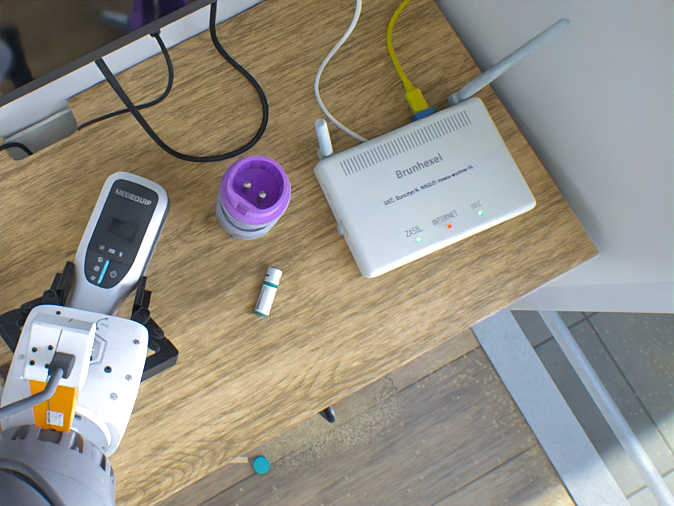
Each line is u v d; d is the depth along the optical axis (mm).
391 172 615
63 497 368
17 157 738
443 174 613
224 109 664
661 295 684
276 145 655
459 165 616
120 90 477
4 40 278
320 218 639
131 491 589
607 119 563
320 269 629
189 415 602
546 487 1154
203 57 676
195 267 631
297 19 684
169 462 593
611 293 765
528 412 1177
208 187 647
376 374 607
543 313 1216
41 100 645
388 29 672
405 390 1192
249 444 596
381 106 663
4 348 617
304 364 610
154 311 622
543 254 629
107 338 499
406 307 620
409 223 605
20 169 654
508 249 630
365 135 656
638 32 489
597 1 511
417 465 1165
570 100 595
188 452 595
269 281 613
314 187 646
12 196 648
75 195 647
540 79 621
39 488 353
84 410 435
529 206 608
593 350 1203
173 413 602
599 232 649
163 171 651
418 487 1157
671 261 574
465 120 625
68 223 641
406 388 1193
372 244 601
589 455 1160
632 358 1199
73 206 645
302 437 1177
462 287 623
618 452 1165
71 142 659
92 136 660
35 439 395
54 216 643
